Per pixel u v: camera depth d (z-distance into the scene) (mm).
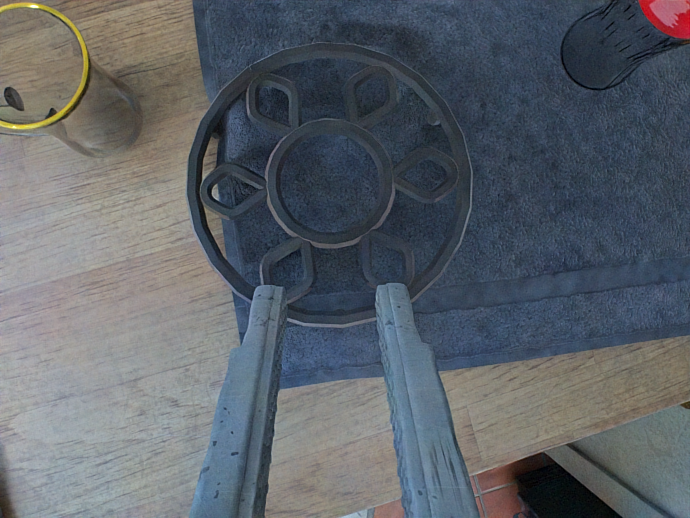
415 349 137
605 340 296
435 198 269
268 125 267
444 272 290
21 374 277
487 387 295
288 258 284
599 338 296
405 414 118
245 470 104
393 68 270
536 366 298
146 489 281
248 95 267
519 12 296
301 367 284
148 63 285
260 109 280
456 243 267
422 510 96
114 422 280
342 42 289
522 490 1187
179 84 286
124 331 282
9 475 276
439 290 290
